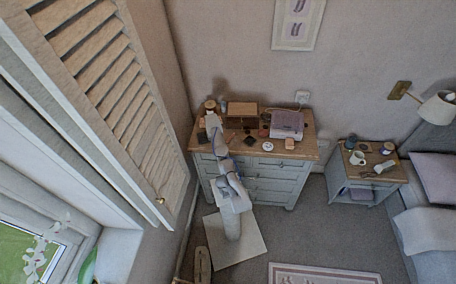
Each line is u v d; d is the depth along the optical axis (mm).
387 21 1162
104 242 1050
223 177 1156
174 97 1442
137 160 689
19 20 328
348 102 1602
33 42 350
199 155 1501
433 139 1694
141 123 709
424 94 1488
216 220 2033
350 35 1236
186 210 1882
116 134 583
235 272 1778
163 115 837
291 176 1617
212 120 1126
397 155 1902
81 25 447
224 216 1454
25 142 539
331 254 1851
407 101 1546
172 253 1601
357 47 1284
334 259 1827
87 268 848
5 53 384
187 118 1744
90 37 479
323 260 1824
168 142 907
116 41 558
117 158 587
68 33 421
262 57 1391
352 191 2020
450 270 1288
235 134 1510
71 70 428
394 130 1778
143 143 715
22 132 506
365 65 1367
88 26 459
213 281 1740
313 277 1744
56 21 388
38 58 360
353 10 1137
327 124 1798
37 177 699
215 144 1074
